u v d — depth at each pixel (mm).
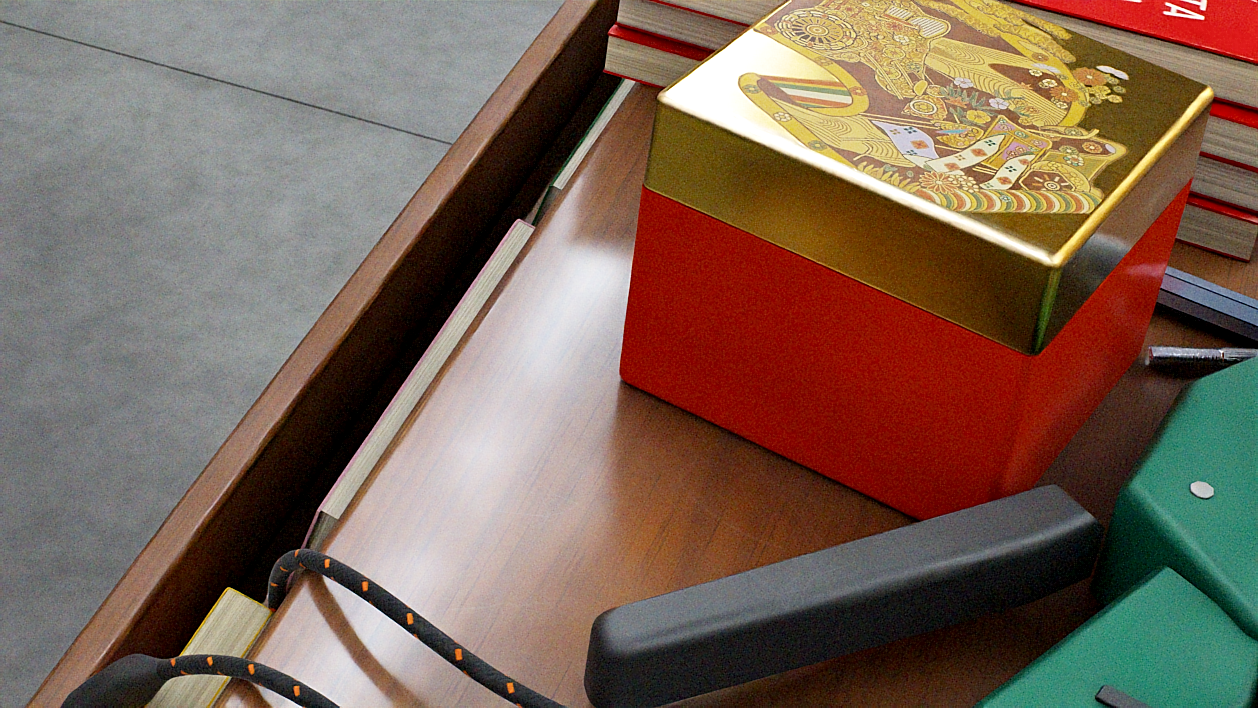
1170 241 611
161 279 2116
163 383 2003
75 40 2416
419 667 517
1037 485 590
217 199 2223
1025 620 551
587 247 648
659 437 588
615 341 617
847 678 529
